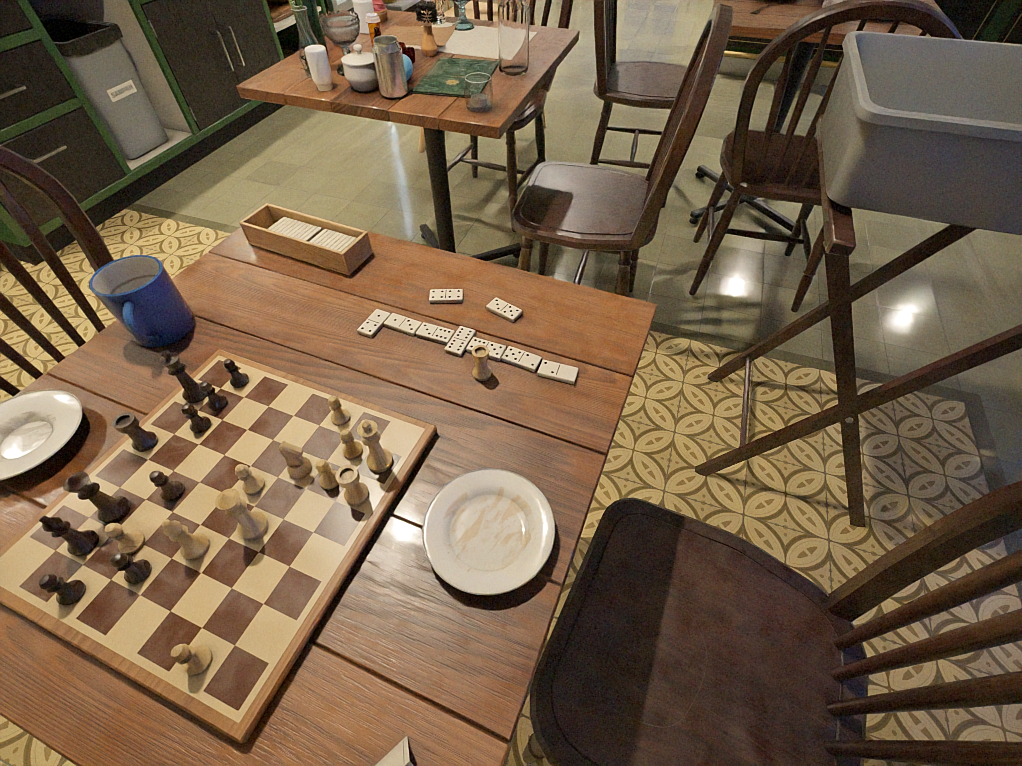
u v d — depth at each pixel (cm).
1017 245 206.6
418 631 44.6
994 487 136.5
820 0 169.7
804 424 112.5
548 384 62.8
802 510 132.3
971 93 88.9
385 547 49.5
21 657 43.5
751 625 72.6
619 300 72.9
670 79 204.9
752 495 135.1
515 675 42.4
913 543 64.3
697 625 72.7
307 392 60.3
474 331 67.9
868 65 91.0
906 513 131.7
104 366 65.1
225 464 54.0
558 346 67.0
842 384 98.6
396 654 43.5
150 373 64.3
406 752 34.9
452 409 60.4
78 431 58.6
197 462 54.2
